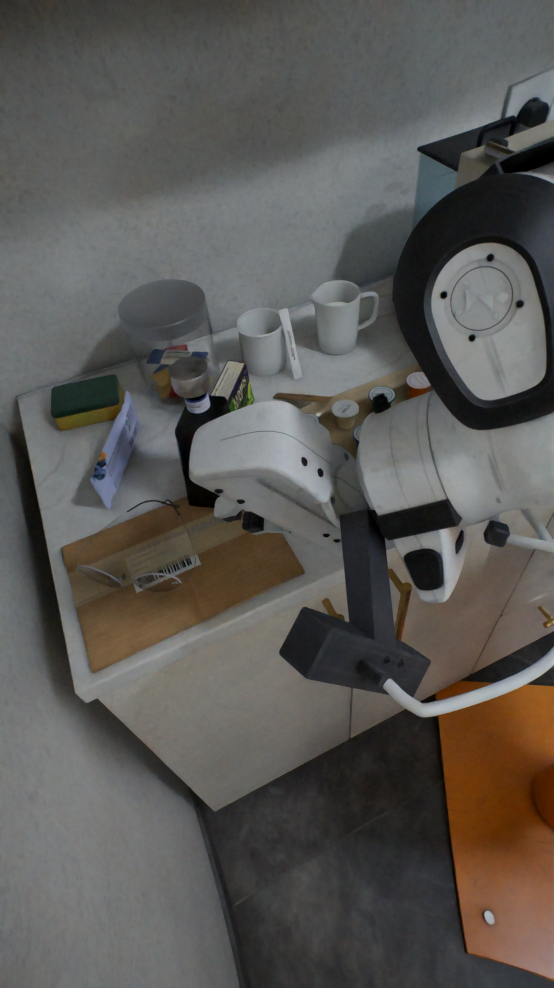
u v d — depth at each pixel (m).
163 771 0.993
